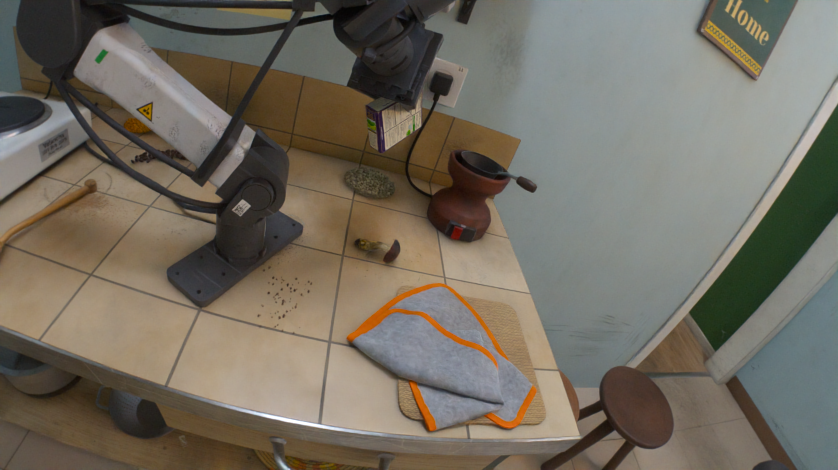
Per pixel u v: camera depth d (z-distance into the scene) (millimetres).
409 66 398
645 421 850
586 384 1357
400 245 569
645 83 676
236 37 584
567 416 387
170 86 283
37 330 237
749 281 1681
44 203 354
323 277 459
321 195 610
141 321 304
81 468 562
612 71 662
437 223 635
